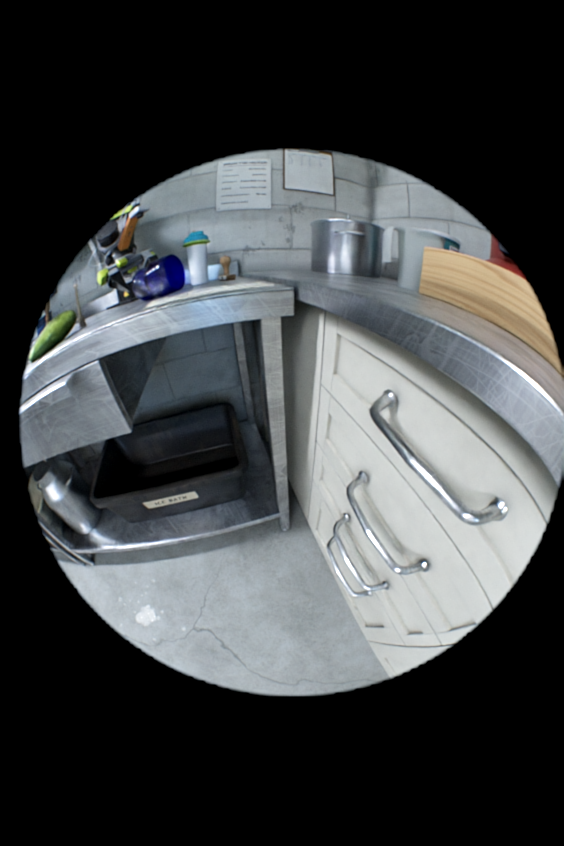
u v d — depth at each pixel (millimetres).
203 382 958
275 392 431
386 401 217
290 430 687
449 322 113
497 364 79
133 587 603
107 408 287
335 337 304
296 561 782
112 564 656
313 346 382
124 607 507
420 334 126
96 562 631
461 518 118
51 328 194
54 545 419
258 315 296
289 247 716
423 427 200
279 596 669
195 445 948
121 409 307
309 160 425
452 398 152
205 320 273
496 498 118
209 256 642
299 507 977
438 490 135
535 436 62
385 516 296
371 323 169
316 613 614
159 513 677
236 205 532
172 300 253
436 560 197
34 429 215
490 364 84
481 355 88
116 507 570
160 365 828
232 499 772
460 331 98
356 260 518
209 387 985
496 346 87
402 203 499
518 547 91
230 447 993
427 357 126
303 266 786
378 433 264
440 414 175
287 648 502
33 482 570
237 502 780
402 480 236
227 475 628
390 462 254
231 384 1020
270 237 667
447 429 171
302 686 350
